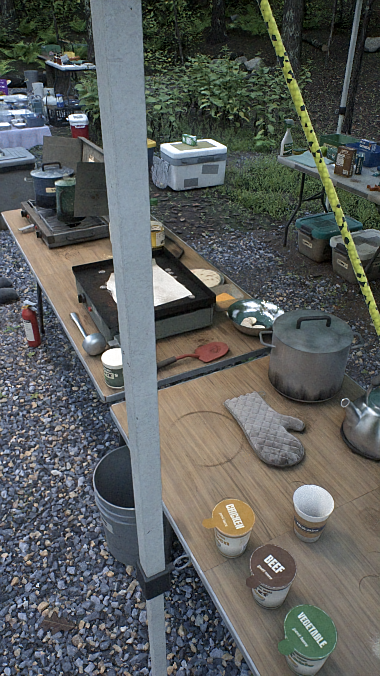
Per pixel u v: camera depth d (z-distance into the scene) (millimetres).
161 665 994
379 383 1324
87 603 1808
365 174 3595
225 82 8082
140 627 1746
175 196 5432
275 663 970
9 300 3542
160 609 881
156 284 1963
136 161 452
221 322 1974
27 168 4432
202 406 1572
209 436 1466
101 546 1996
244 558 1150
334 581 1105
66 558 1958
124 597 1832
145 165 457
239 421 1492
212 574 1118
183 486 1317
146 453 654
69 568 1917
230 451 1418
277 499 1284
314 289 3742
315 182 5791
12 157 4401
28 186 4540
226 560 1145
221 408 1565
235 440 1453
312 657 882
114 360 1596
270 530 1210
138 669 1640
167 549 1739
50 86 11309
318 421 1518
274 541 1185
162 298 1878
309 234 3981
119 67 406
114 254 515
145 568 797
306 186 5598
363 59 12713
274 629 1021
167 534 1700
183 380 2860
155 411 623
